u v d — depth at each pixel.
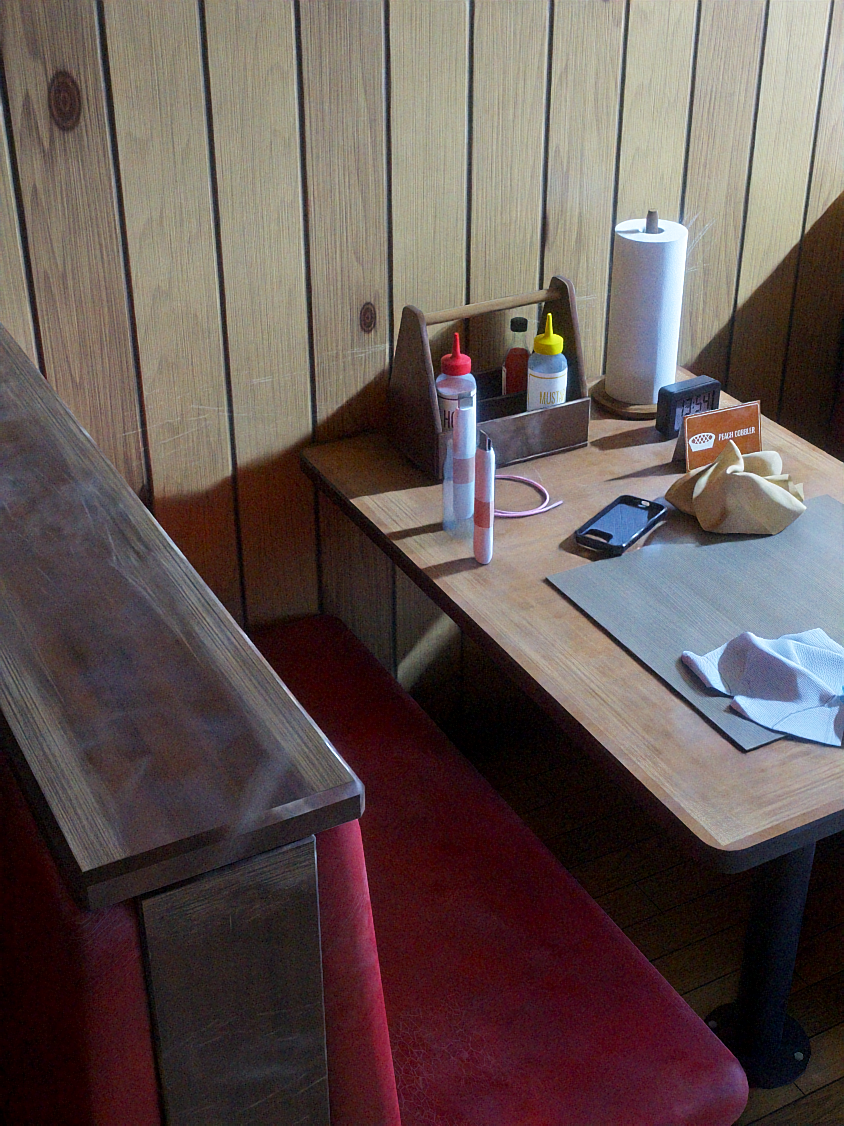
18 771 1.228
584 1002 1.811
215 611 1.418
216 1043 1.262
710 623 1.970
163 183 2.121
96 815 1.169
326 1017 1.325
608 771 1.754
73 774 1.212
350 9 2.134
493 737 2.943
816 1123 2.200
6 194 2.023
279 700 1.297
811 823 1.641
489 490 2.042
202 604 1.428
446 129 2.295
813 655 1.879
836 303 2.861
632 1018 1.791
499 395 2.499
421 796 2.138
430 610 2.726
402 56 2.205
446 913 1.934
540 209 2.443
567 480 2.319
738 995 2.266
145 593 1.445
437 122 2.282
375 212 2.302
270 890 1.210
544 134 2.382
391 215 2.318
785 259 2.747
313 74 2.152
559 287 2.355
